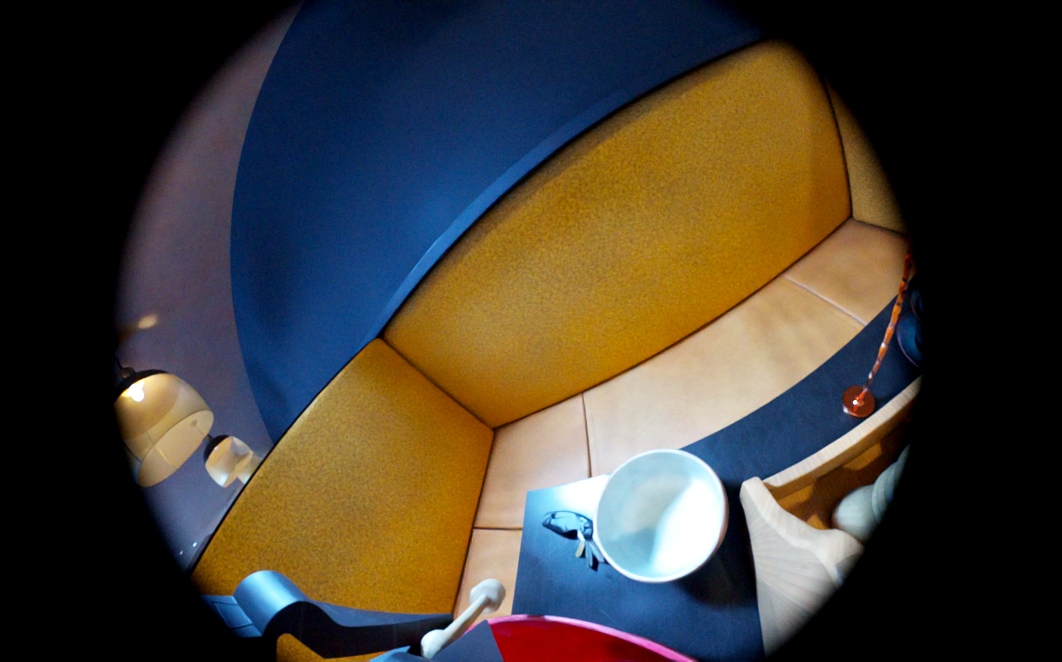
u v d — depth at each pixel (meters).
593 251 0.546
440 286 0.668
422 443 0.711
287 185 0.570
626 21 0.215
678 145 0.350
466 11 0.239
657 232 0.485
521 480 0.729
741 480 0.144
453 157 0.534
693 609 0.082
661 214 0.457
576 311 0.650
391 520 0.475
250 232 0.699
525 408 0.938
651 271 0.545
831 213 0.259
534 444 0.828
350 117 0.440
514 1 0.216
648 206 0.455
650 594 0.120
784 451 0.123
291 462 0.361
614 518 0.186
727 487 0.151
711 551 0.084
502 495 0.723
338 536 0.342
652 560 0.137
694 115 0.293
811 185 0.252
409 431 0.697
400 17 0.230
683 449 0.223
